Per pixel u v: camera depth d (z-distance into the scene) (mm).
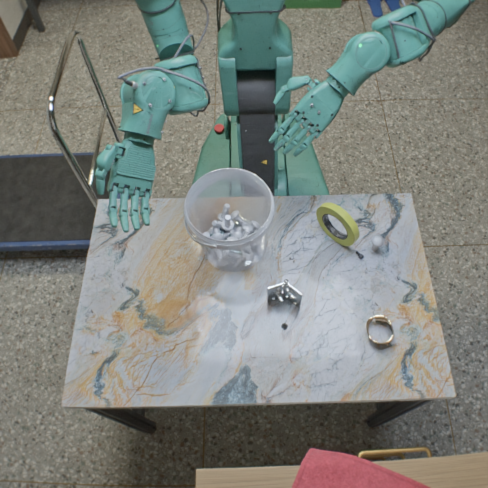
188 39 1072
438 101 2413
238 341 1020
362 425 1610
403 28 845
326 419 1620
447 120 2345
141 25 2728
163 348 1012
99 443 1575
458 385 1678
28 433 1584
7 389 1662
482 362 1721
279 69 1180
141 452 1563
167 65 803
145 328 1035
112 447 1569
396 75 2512
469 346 1753
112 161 776
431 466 871
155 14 994
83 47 1479
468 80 2497
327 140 2276
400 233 1162
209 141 1781
